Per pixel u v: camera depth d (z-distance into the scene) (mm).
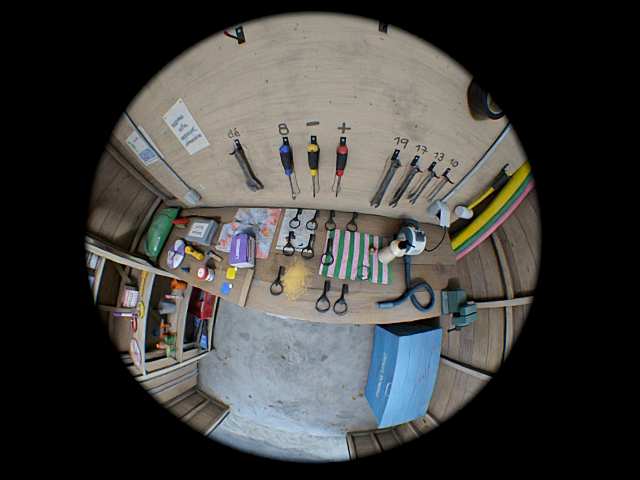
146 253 499
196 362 732
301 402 651
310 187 495
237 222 590
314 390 730
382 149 292
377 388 537
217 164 386
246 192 553
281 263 512
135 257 405
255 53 83
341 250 521
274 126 268
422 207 471
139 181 396
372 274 466
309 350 954
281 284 471
